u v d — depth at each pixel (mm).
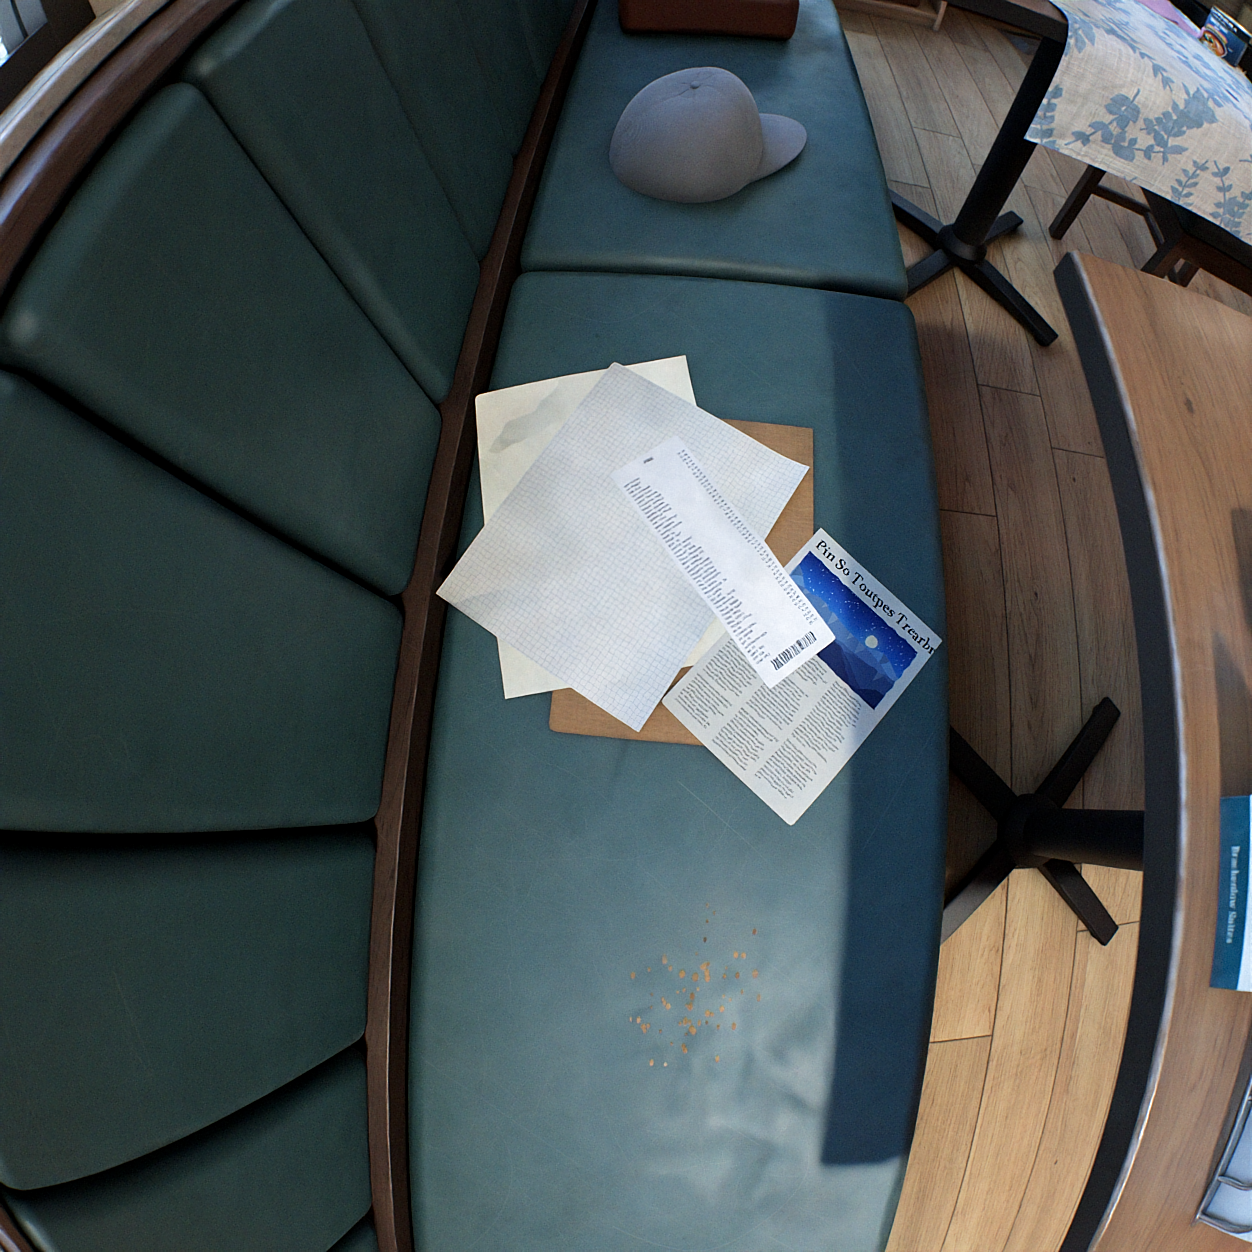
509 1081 425
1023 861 828
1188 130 437
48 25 134
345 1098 384
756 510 544
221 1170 232
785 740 495
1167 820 214
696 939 459
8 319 161
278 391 341
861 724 502
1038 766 932
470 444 640
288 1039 333
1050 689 966
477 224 598
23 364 178
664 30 760
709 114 573
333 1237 312
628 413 570
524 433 571
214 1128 255
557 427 570
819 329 604
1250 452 251
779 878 471
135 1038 209
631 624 519
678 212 650
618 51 758
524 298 615
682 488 550
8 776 169
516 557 538
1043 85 715
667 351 595
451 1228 380
